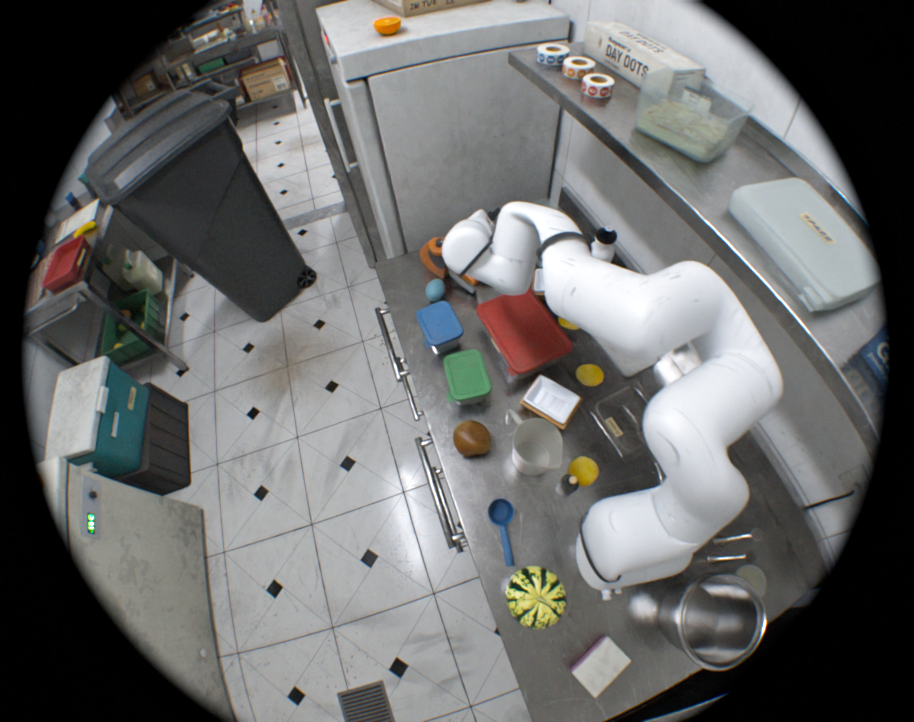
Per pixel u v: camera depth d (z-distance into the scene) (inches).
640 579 19.99
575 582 29.79
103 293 89.59
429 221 52.48
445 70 36.56
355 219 77.56
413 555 62.50
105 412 55.68
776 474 29.45
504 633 28.28
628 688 25.34
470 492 34.18
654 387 38.05
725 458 12.65
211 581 61.47
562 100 27.63
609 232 39.07
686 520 15.39
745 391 13.51
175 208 57.48
